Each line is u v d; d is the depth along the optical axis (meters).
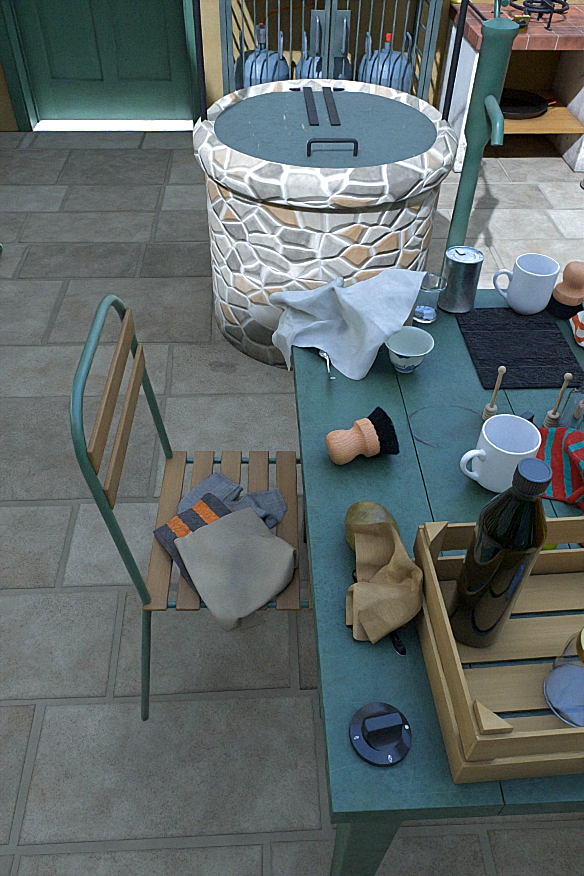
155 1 3.659
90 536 1.882
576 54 3.596
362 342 1.216
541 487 0.651
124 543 1.089
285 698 1.563
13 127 3.928
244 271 2.226
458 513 0.999
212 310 2.682
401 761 0.747
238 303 2.342
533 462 0.665
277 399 2.303
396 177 1.934
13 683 1.577
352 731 0.761
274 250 2.103
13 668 1.604
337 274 2.128
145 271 2.874
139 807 1.394
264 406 2.277
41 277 2.830
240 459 1.469
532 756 0.747
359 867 1.045
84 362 0.983
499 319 1.350
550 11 3.247
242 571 1.239
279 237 2.065
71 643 1.651
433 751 0.756
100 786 1.422
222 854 1.337
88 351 1.002
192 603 1.213
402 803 0.717
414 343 1.234
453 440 1.108
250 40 3.672
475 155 2.315
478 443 0.995
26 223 3.165
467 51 3.349
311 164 1.975
